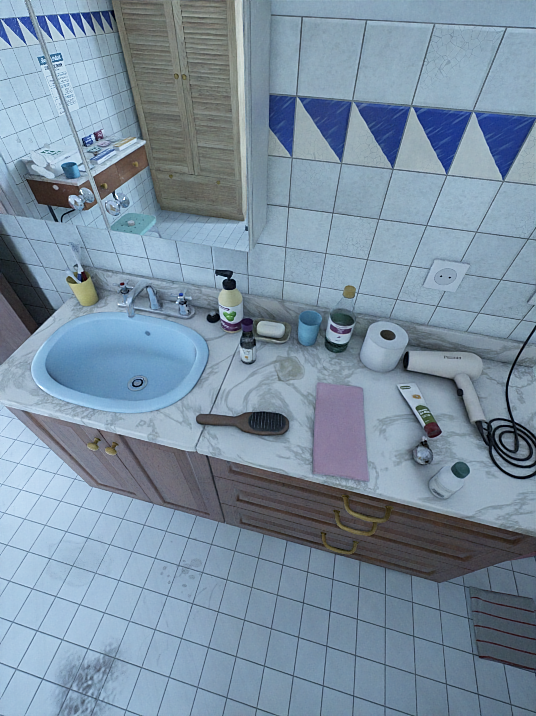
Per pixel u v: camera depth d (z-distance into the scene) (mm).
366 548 1146
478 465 766
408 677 1129
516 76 556
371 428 823
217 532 1413
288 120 679
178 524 1429
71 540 1379
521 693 1110
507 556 876
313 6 562
